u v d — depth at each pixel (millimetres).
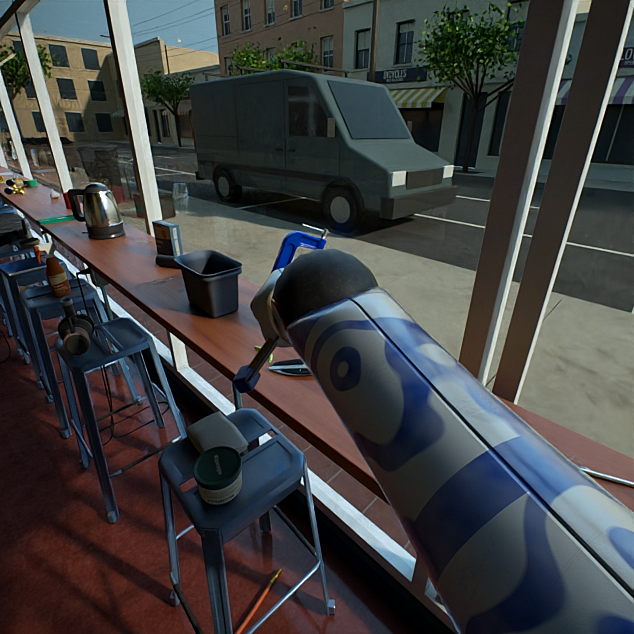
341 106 5619
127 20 1533
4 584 1349
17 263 2276
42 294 1905
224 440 997
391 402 147
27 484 1742
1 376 2490
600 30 515
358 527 1379
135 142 1700
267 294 366
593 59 530
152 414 2187
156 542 1510
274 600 1329
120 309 2986
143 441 1998
